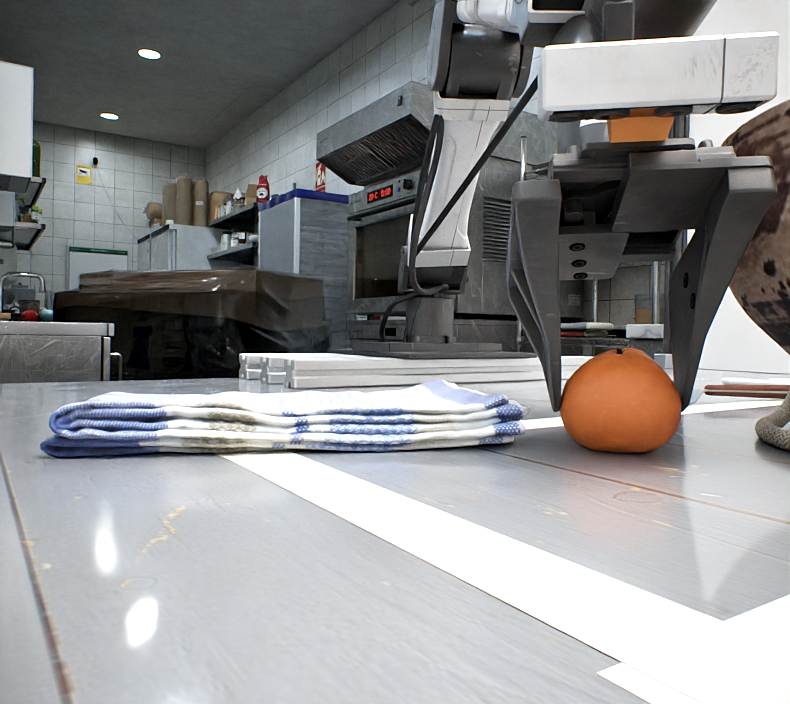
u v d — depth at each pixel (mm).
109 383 699
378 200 2922
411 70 4167
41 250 6989
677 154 291
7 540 182
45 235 7007
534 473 282
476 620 136
